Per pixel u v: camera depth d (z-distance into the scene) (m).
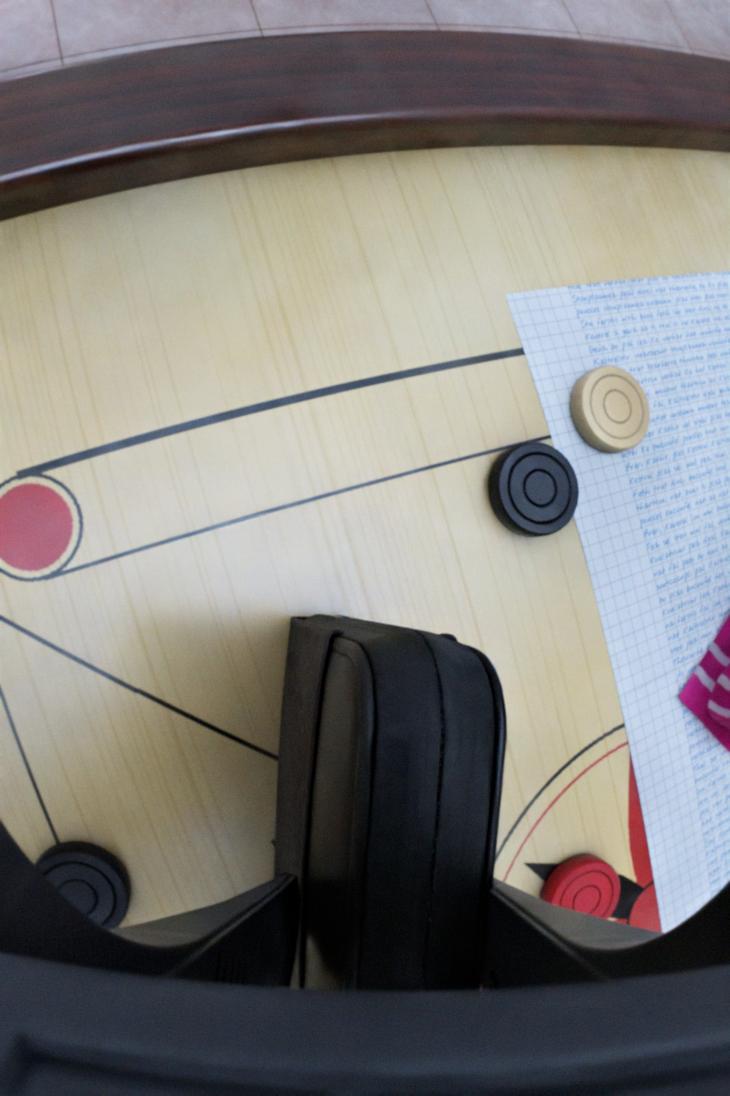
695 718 0.241
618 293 0.234
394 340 0.210
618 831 0.231
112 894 0.177
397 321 0.211
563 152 0.230
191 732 0.192
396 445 0.210
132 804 0.187
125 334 0.188
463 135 0.210
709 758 0.243
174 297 0.192
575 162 0.231
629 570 0.232
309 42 0.184
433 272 0.214
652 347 0.238
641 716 0.233
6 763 0.178
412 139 0.206
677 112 0.225
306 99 0.184
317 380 0.204
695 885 0.242
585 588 0.227
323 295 0.204
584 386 0.219
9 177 0.161
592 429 0.219
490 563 0.218
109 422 0.187
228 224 0.196
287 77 0.182
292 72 0.183
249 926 0.089
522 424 0.222
